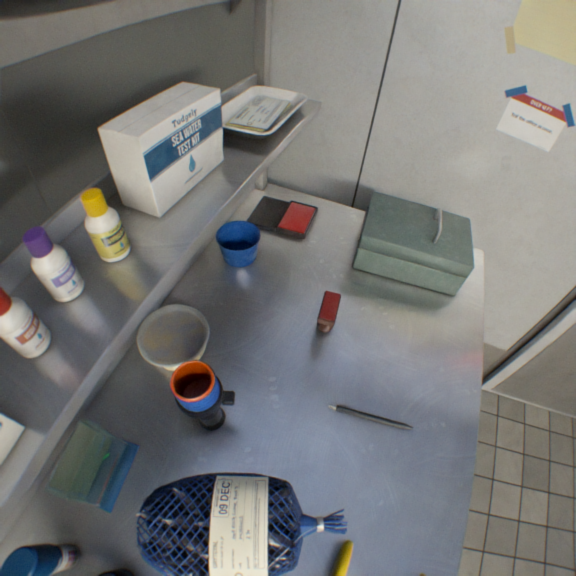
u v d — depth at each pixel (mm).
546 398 1419
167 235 359
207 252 708
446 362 606
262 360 570
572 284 980
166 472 439
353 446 496
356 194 1026
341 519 387
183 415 495
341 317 644
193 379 423
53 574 328
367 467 478
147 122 313
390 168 922
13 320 217
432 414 541
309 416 519
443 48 645
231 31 617
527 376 1342
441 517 438
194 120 363
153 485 425
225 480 379
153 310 592
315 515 429
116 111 438
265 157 477
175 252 345
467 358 616
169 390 516
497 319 1220
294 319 629
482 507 1207
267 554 326
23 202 346
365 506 443
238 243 732
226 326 603
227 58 650
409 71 711
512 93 661
